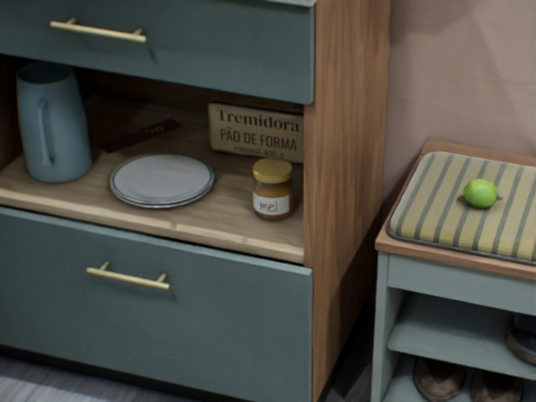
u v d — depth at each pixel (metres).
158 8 1.476
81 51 1.551
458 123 1.972
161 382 2.000
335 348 1.947
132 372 1.911
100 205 1.775
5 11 1.548
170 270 1.747
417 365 1.990
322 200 1.656
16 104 1.859
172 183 1.819
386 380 1.937
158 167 1.862
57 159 1.797
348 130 1.731
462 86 1.927
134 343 1.867
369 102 1.836
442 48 1.896
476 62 1.893
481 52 1.880
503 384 1.930
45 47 1.564
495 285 1.701
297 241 1.713
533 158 1.949
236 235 1.719
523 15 1.821
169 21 1.483
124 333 1.860
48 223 1.761
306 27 1.431
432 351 1.848
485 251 1.671
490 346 1.867
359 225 1.945
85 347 1.908
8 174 1.844
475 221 1.707
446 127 1.983
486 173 1.836
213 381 1.868
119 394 2.005
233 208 1.787
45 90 1.729
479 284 1.708
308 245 1.664
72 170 1.822
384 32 1.845
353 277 1.980
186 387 1.989
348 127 1.727
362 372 2.090
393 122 2.008
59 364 2.049
